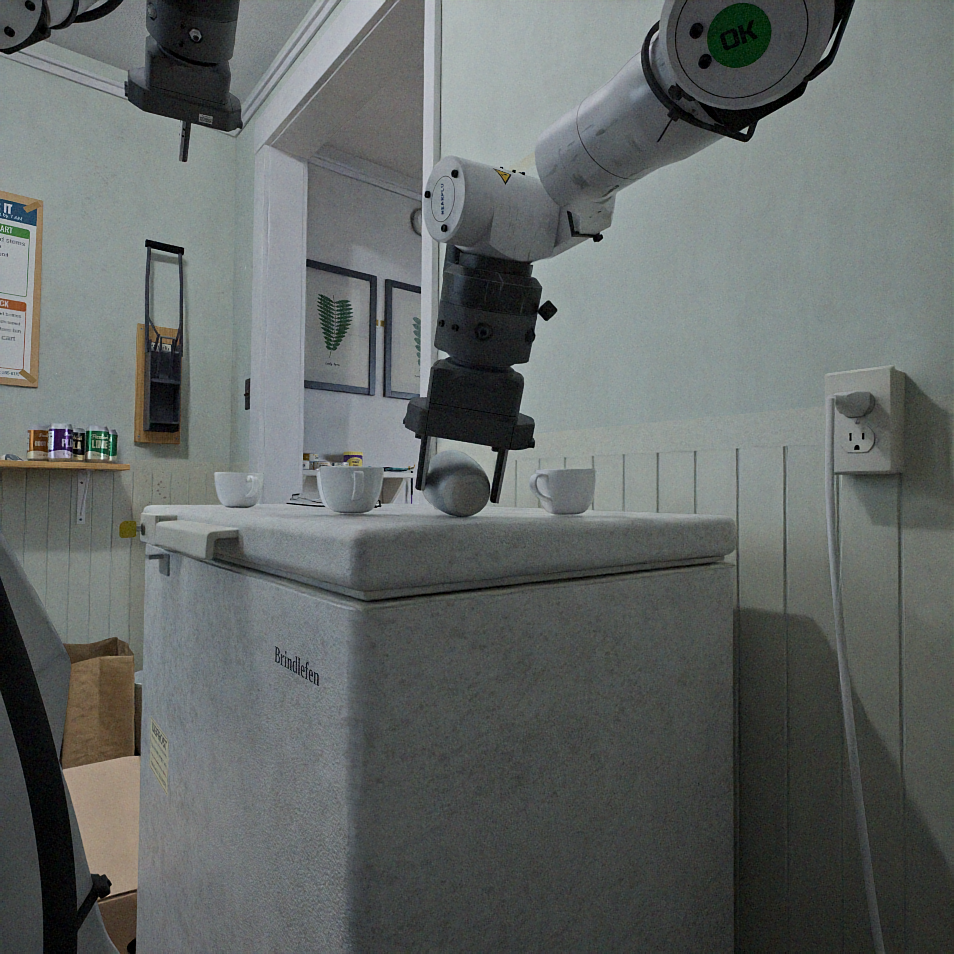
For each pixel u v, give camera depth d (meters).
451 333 0.547
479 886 0.510
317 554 0.496
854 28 0.739
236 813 0.638
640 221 0.971
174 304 2.367
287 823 0.538
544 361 1.126
